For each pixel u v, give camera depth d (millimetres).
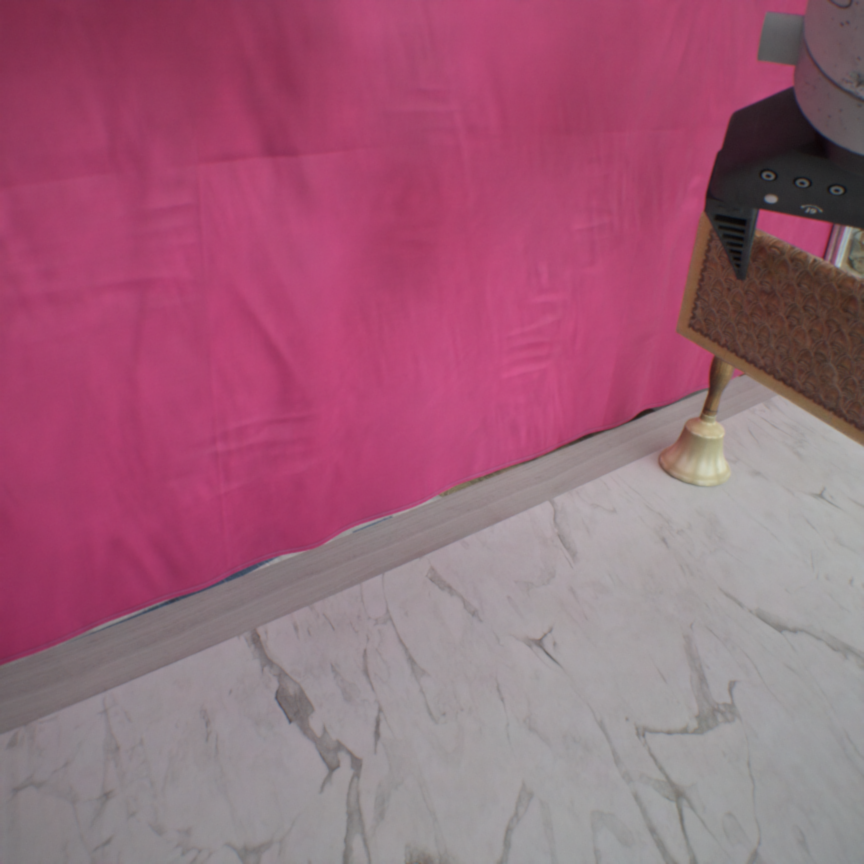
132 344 534
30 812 469
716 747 552
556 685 597
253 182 537
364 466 728
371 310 653
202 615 637
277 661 600
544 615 665
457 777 520
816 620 675
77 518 563
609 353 892
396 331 678
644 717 574
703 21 742
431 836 481
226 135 508
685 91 772
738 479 871
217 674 583
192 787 497
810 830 494
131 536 601
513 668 610
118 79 452
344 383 668
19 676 564
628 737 557
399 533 751
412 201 627
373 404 701
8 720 529
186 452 597
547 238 745
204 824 475
